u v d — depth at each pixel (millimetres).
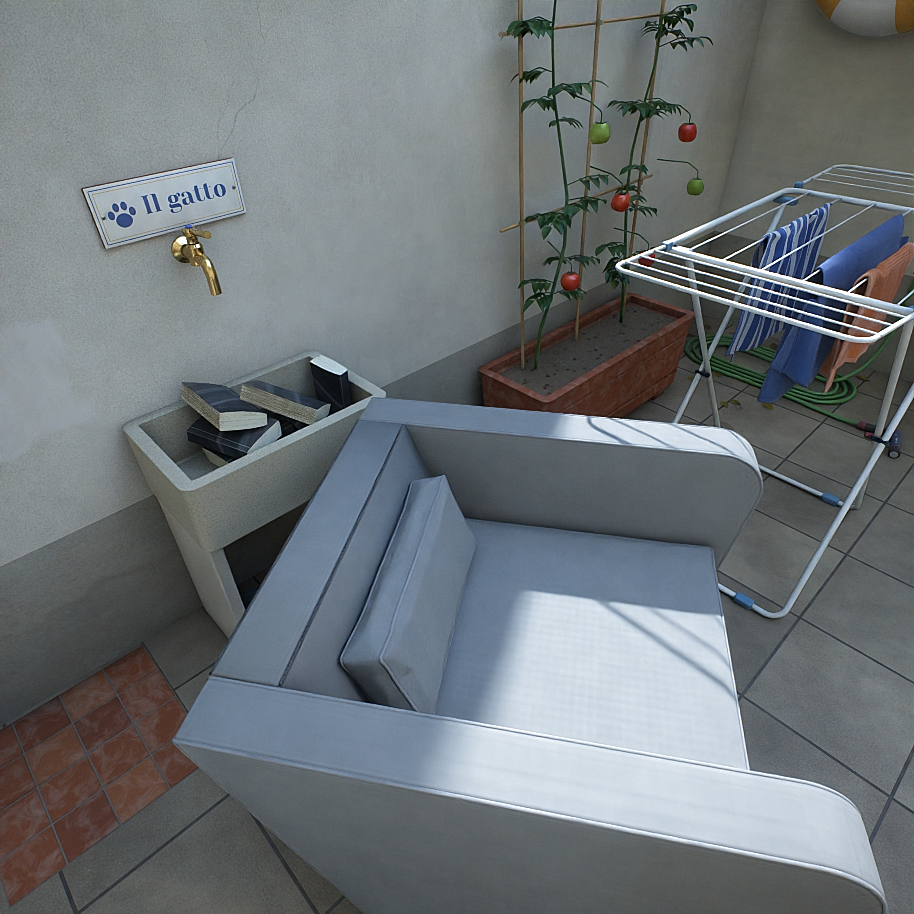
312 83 1332
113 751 1418
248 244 1387
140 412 1381
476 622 1091
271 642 813
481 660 1030
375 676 858
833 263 1276
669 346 2379
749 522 1969
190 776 1370
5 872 1227
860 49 2271
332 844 805
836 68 2346
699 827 625
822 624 1654
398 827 729
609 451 1157
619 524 1260
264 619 843
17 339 1157
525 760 682
